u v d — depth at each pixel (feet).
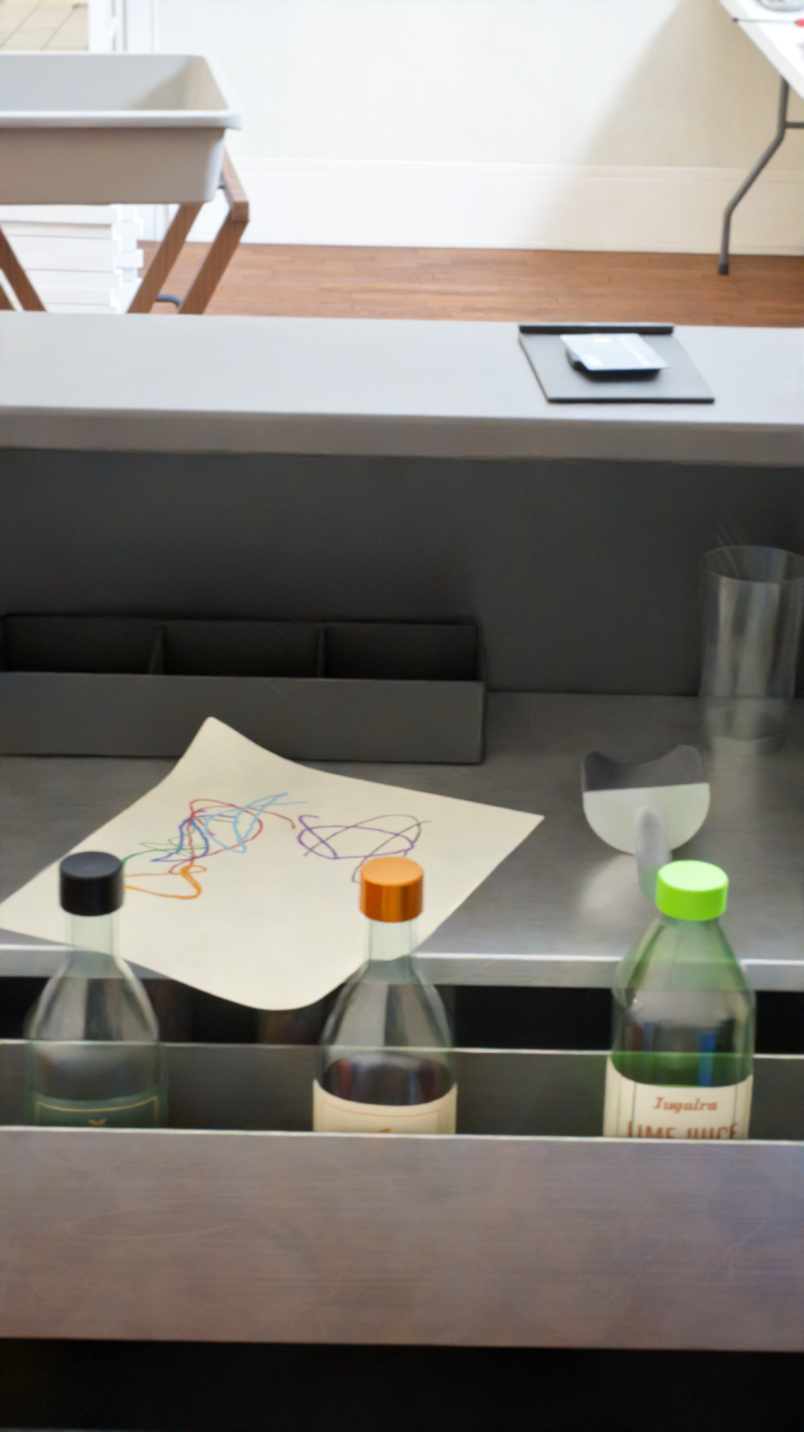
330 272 21.919
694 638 6.210
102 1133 4.785
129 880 5.276
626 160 22.672
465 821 5.573
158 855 5.385
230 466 6.045
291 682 5.773
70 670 6.138
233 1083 5.108
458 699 5.790
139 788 5.694
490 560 6.134
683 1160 4.811
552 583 6.156
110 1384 5.581
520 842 5.488
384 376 5.733
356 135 22.583
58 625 6.095
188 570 6.142
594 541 6.117
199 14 22.192
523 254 22.711
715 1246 4.882
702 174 22.690
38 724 5.810
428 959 5.020
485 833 5.520
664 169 22.673
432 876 5.322
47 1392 5.551
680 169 22.673
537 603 6.175
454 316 20.639
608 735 6.026
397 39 22.275
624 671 6.242
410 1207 4.848
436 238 22.885
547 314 20.769
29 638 6.107
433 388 5.653
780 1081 5.110
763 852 5.471
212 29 22.239
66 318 6.135
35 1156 4.804
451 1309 4.934
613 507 6.085
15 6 36.044
